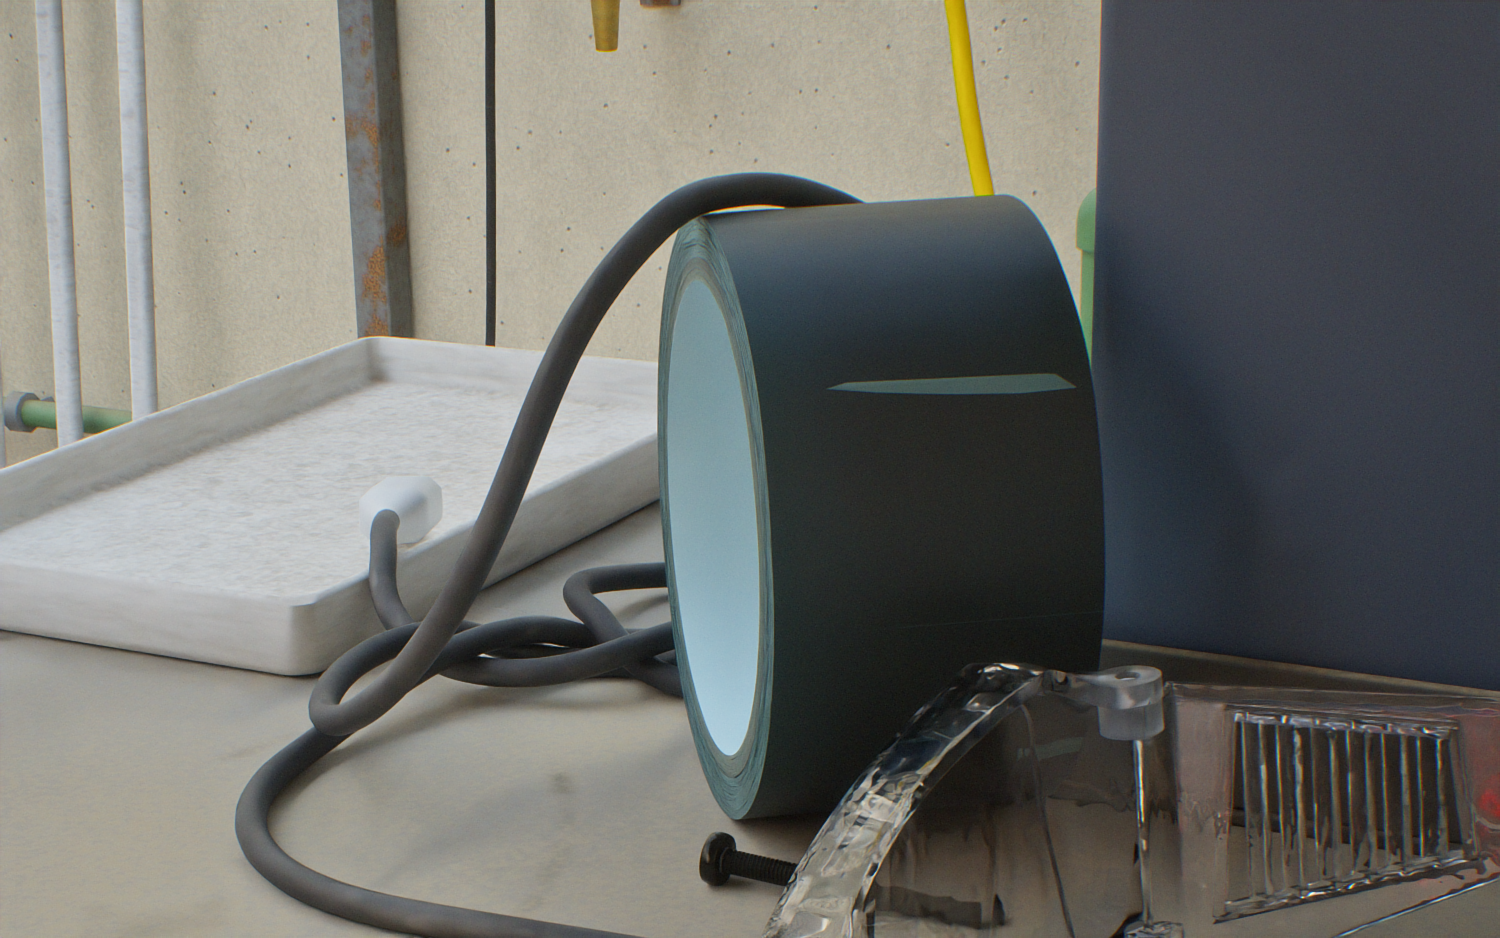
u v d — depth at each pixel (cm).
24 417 235.6
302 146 220.0
